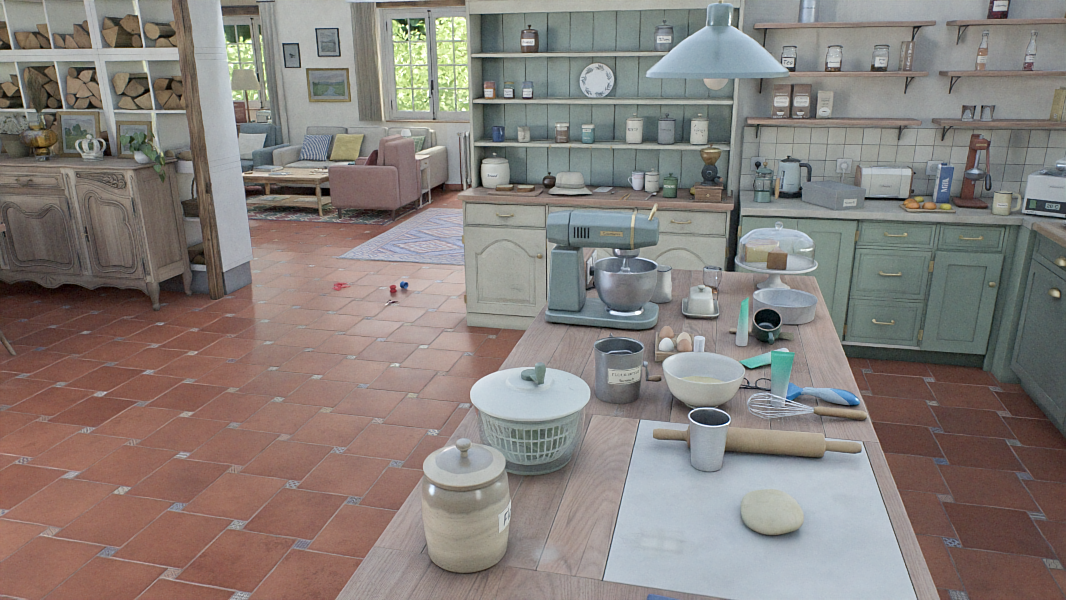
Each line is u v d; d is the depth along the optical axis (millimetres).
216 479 3319
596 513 1453
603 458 1649
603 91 4854
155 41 5454
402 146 8296
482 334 4987
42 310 5548
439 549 1282
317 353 4697
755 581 1263
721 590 1243
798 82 4629
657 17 4680
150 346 4839
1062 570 2684
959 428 3688
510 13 4880
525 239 4831
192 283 5895
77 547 2867
